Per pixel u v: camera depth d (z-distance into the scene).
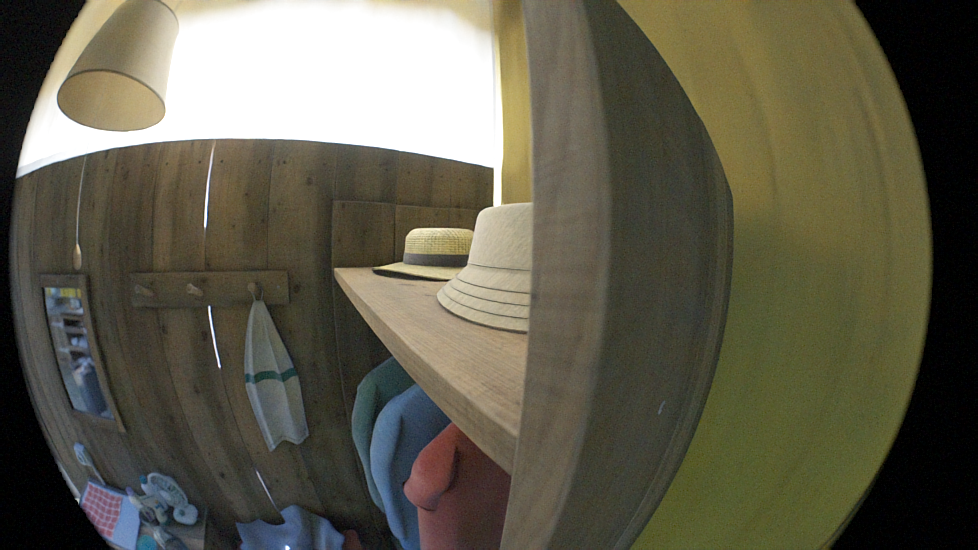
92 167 0.219
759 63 0.264
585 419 0.065
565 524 0.072
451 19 0.863
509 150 1.016
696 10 0.344
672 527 0.383
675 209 0.095
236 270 0.577
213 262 0.536
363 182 0.769
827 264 0.211
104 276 0.293
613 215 0.062
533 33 0.075
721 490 0.316
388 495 0.492
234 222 0.567
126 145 0.308
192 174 0.476
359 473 0.778
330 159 0.707
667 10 0.412
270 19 0.516
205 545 0.234
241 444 0.549
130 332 0.354
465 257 0.603
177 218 0.461
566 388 0.070
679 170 0.101
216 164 0.517
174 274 0.451
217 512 0.421
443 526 0.391
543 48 0.072
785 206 0.293
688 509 0.370
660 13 0.432
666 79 0.100
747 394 0.342
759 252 0.352
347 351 0.738
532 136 0.080
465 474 0.413
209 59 0.445
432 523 0.394
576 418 0.066
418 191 0.869
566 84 0.067
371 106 0.766
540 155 0.078
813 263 0.241
